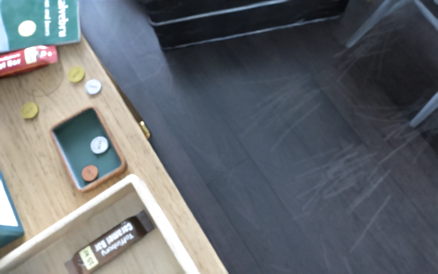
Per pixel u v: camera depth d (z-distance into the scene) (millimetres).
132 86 1452
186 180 1331
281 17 1423
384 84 1402
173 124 1397
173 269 477
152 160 529
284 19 1440
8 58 566
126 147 537
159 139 1382
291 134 1362
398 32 1463
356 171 1310
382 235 1243
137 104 1429
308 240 1250
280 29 1494
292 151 1343
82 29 1541
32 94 570
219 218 1286
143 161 529
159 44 1487
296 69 1438
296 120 1377
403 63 1423
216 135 1376
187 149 1365
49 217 512
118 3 1570
